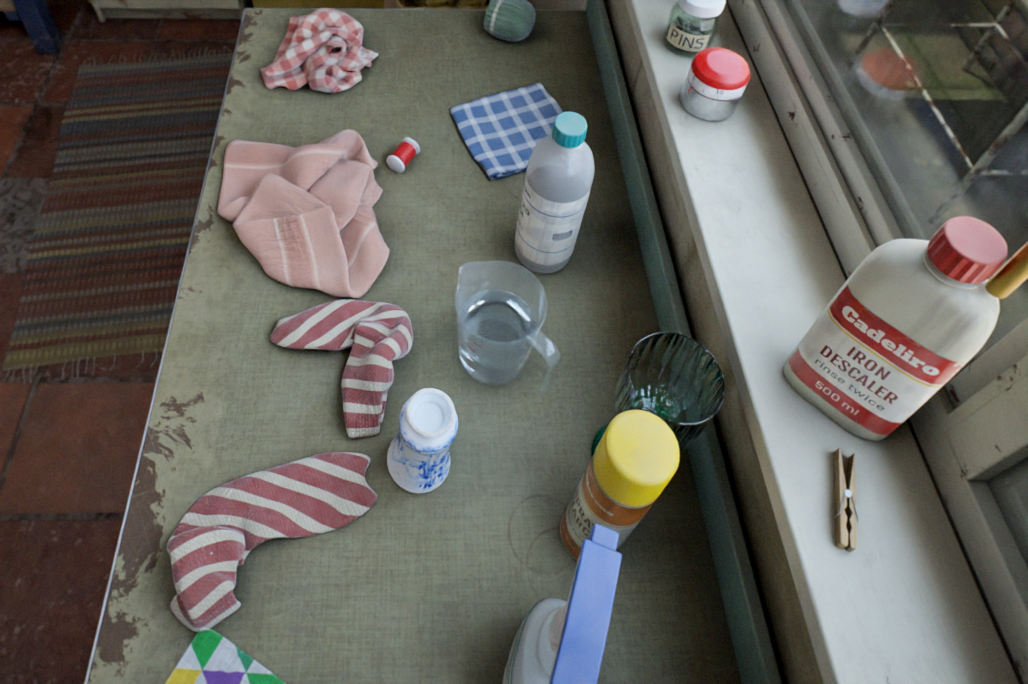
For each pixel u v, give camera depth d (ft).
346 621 2.263
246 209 3.149
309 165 3.201
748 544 2.309
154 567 2.348
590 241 3.180
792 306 2.255
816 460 1.959
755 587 2.170
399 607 2.290
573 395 2.737
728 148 2.666
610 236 3.199
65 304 6.197
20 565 4.953
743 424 2.344
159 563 2.356
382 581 2.335
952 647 1.694
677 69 2.932
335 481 2.498
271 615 2.270
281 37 3.999
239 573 2.342
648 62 2.985
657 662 2.210
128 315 6.139
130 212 6.814
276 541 2.403
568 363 2.818
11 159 7.223
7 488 5.264
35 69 8.033
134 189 6.987
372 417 2.609
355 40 3.800
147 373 5.832
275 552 2.382
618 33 3.792
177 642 2.221
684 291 2.859
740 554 2.225
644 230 3.101
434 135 3.559
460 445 2.612
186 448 2.588
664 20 3.127
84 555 4.998
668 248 2.934
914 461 1.962
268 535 2.369
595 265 3.103
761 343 2.174
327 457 2.545
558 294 3.010
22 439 5.486
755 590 2.164
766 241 2.408
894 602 1.750
